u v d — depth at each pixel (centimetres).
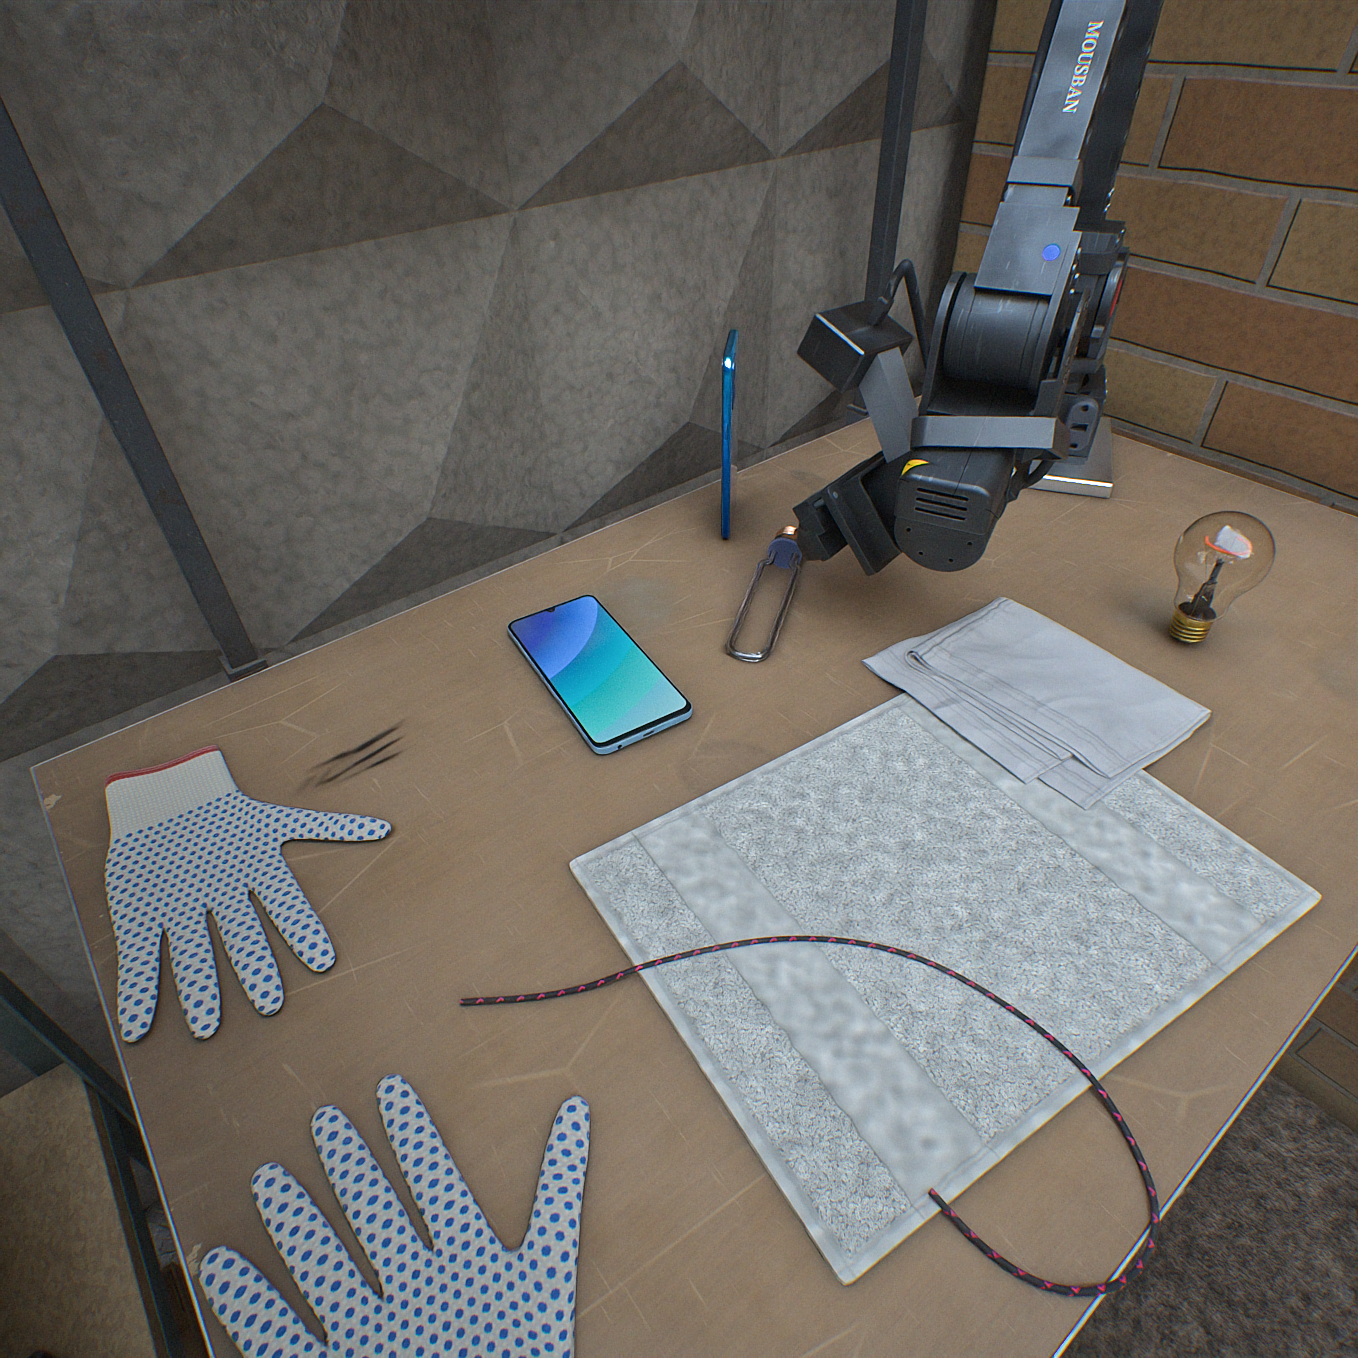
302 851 51.5
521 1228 36.0
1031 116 47.3
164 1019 43.6
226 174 55.0
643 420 86.0
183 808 53.7
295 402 65.0
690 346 85.0
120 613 64.0
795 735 57.8
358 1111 39.8
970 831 50.6
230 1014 43.7
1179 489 81.4
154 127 52.2
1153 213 81.7
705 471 98.3
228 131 53.8
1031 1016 41.9
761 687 61.6
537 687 62.3
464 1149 38.4
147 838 51.9
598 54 65.7
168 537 56.6
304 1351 32.6
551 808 53.5
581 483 87.2
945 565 54.0
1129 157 81.3
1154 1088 39.5
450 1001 43.9
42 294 53.5
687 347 84.9
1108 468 81.7
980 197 94.3
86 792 55.8
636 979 44.5
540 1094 40.2
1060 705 57.3
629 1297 34.0
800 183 85.8
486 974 45.0
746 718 59.2
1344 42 66.4
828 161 86.9
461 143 63.6
